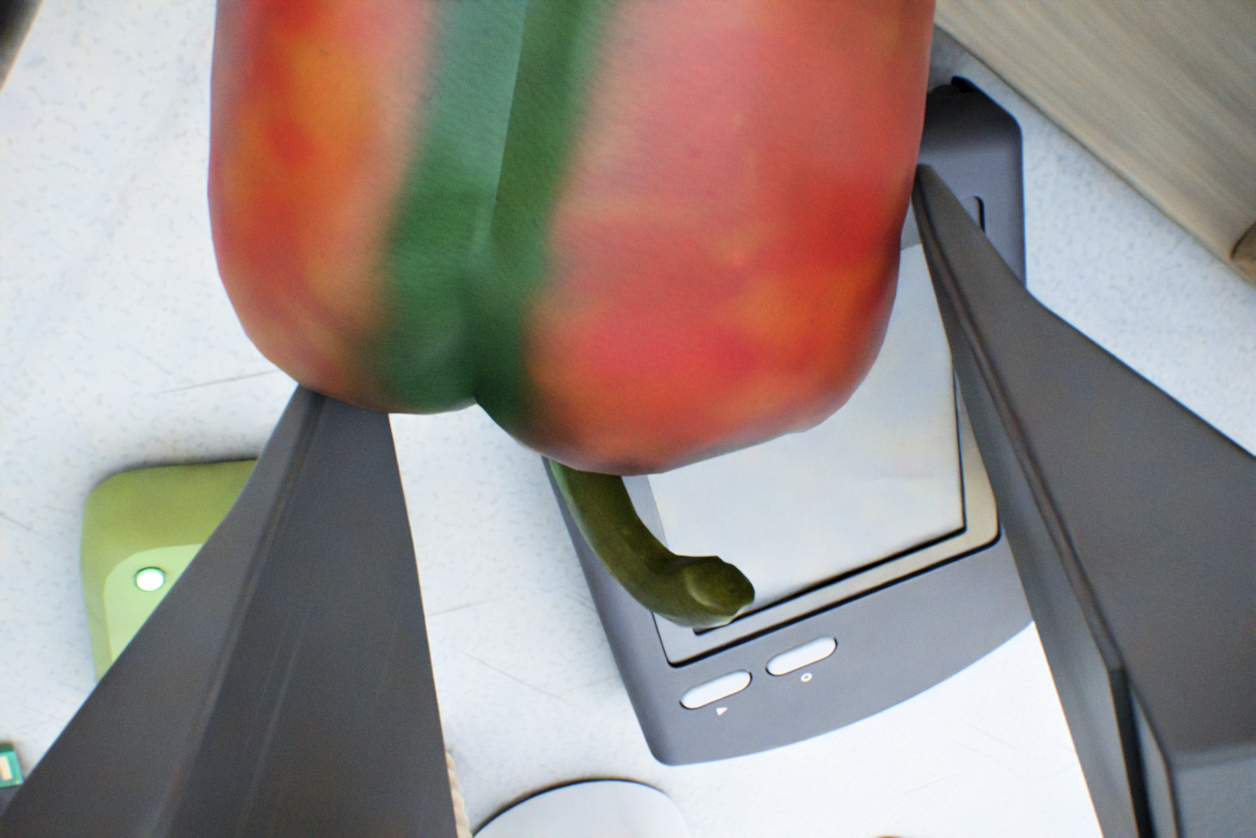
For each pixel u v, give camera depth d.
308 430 0.146
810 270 0.121
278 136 0.120
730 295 0.120
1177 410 0.105
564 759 0.339
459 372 0.135
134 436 0.246
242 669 0.123
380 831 0.141
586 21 0.110
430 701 0.158
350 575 0.146
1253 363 0.323
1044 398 0.111
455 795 0.312
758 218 0.117
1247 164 0.265
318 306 0.128
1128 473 0.102
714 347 0.122
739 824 0.379
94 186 0.216
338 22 0.111
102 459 0.247
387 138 0.115
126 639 0.247
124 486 0.243
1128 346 0.307
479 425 0.267
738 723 0.308
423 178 0.117
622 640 0.281
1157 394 0.107
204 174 0.220
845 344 0.130
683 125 0.112
